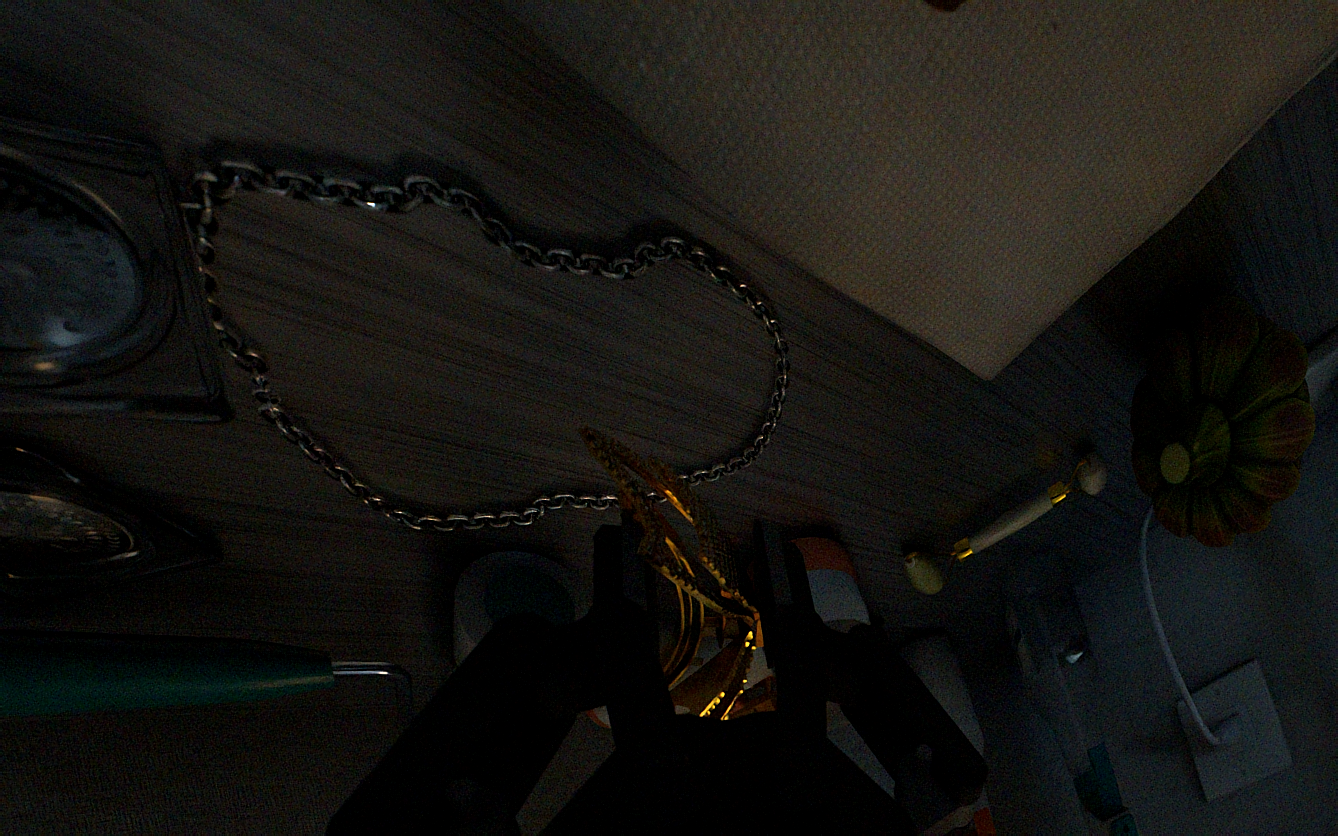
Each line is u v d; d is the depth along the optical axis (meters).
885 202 0.184
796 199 0.173
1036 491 0.414
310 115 0.137
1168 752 0.589
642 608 0.166
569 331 0.200
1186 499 0.330
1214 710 0.553
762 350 0.235
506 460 0.230
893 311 0.221
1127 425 0.390
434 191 0.157
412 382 0.193
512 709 0.136
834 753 0.162
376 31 0.131
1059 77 0.176
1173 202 0.231
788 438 0.280
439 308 0.179
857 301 0.234
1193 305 0.317
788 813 0.139
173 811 0.275
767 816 0.144
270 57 0.128
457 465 0.224
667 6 0.129
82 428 0.168
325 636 0.267
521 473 0.238
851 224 0.185
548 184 0.165
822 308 0.230
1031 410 0.336
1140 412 0.327
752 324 0.224
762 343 0.233
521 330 0.193
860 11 0.143
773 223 0.177
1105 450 0.405
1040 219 0.213
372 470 0.212
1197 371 0.301
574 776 0.404
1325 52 0.203
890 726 0.183
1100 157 0.202
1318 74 0.232
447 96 0.143
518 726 0.152
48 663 0.202
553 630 0.148
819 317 0.233
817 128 0.159
